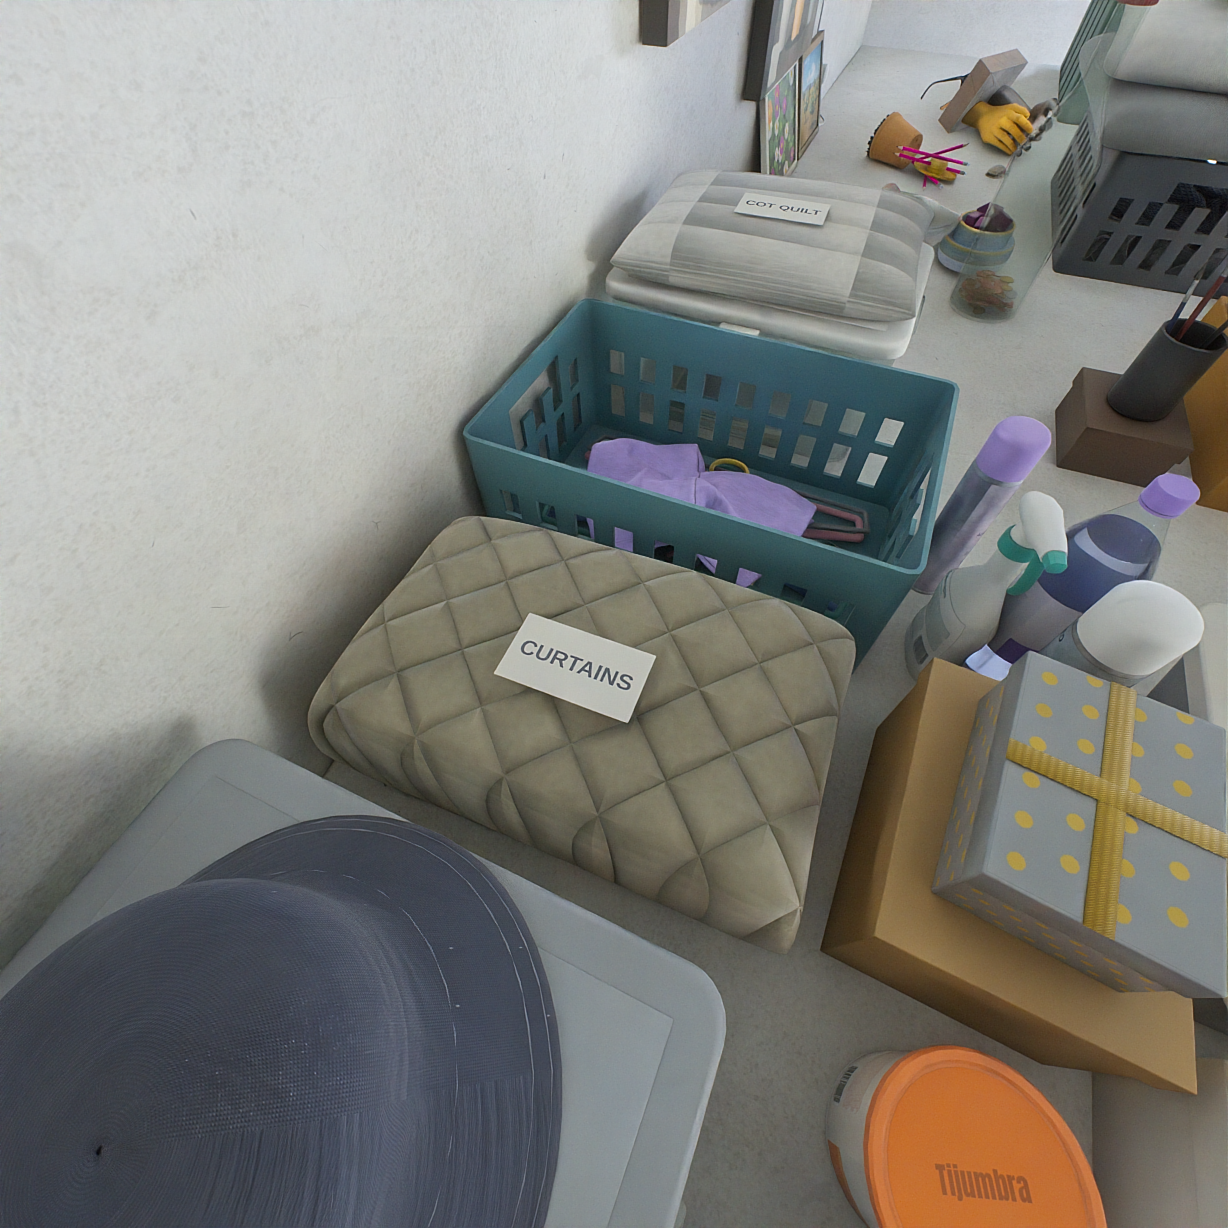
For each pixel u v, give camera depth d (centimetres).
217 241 34.7
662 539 60.1
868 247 68.9
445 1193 25.1
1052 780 37.3
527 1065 29.4
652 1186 28.6
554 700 44.9
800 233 70.4
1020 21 253.3
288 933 23.6
